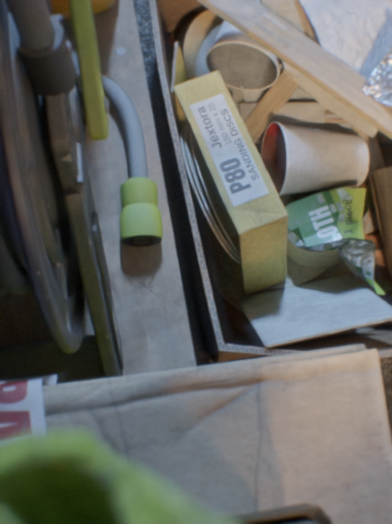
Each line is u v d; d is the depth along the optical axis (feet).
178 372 1.383
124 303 2.317
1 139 1.307
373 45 2.786
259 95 2.960
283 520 0.949
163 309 2.312
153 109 3.226
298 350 2.380
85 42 1.686
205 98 2.560
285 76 2.941
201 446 1.341
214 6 2.625
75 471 0.268
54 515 0.295
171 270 2.342
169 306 2.315
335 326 2.373
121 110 2.417
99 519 0.301
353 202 2.775
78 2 1.652
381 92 2.600
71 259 2.034
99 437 1.349
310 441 1.348
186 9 3.132
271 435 1.348
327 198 2.796
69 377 2.189
